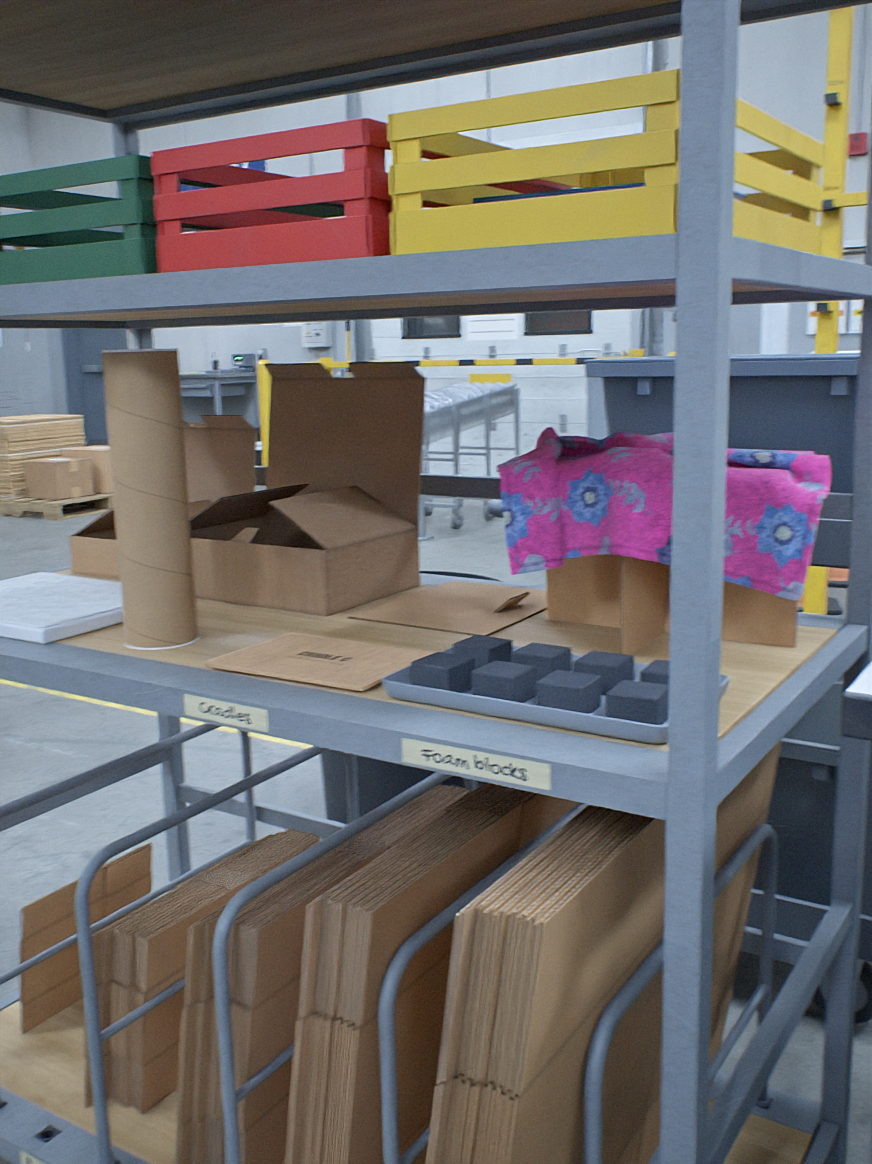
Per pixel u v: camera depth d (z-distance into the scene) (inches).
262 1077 50.64
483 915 33.68
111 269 45.19
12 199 50.45
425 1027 47.91
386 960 43.45
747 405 72.53
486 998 34.23
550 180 46.89
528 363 328.25
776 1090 59.42
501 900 33.98
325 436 64.72
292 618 55.30
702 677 32.25
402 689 41.45
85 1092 58.98
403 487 61.81
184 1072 50.96
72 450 334.97
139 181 43.77
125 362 47.52
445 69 58.20
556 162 34.27
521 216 35.21
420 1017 47.26
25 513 320.39
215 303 39.49
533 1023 33.76
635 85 32.55
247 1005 49.75
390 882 43.83
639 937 41.41
